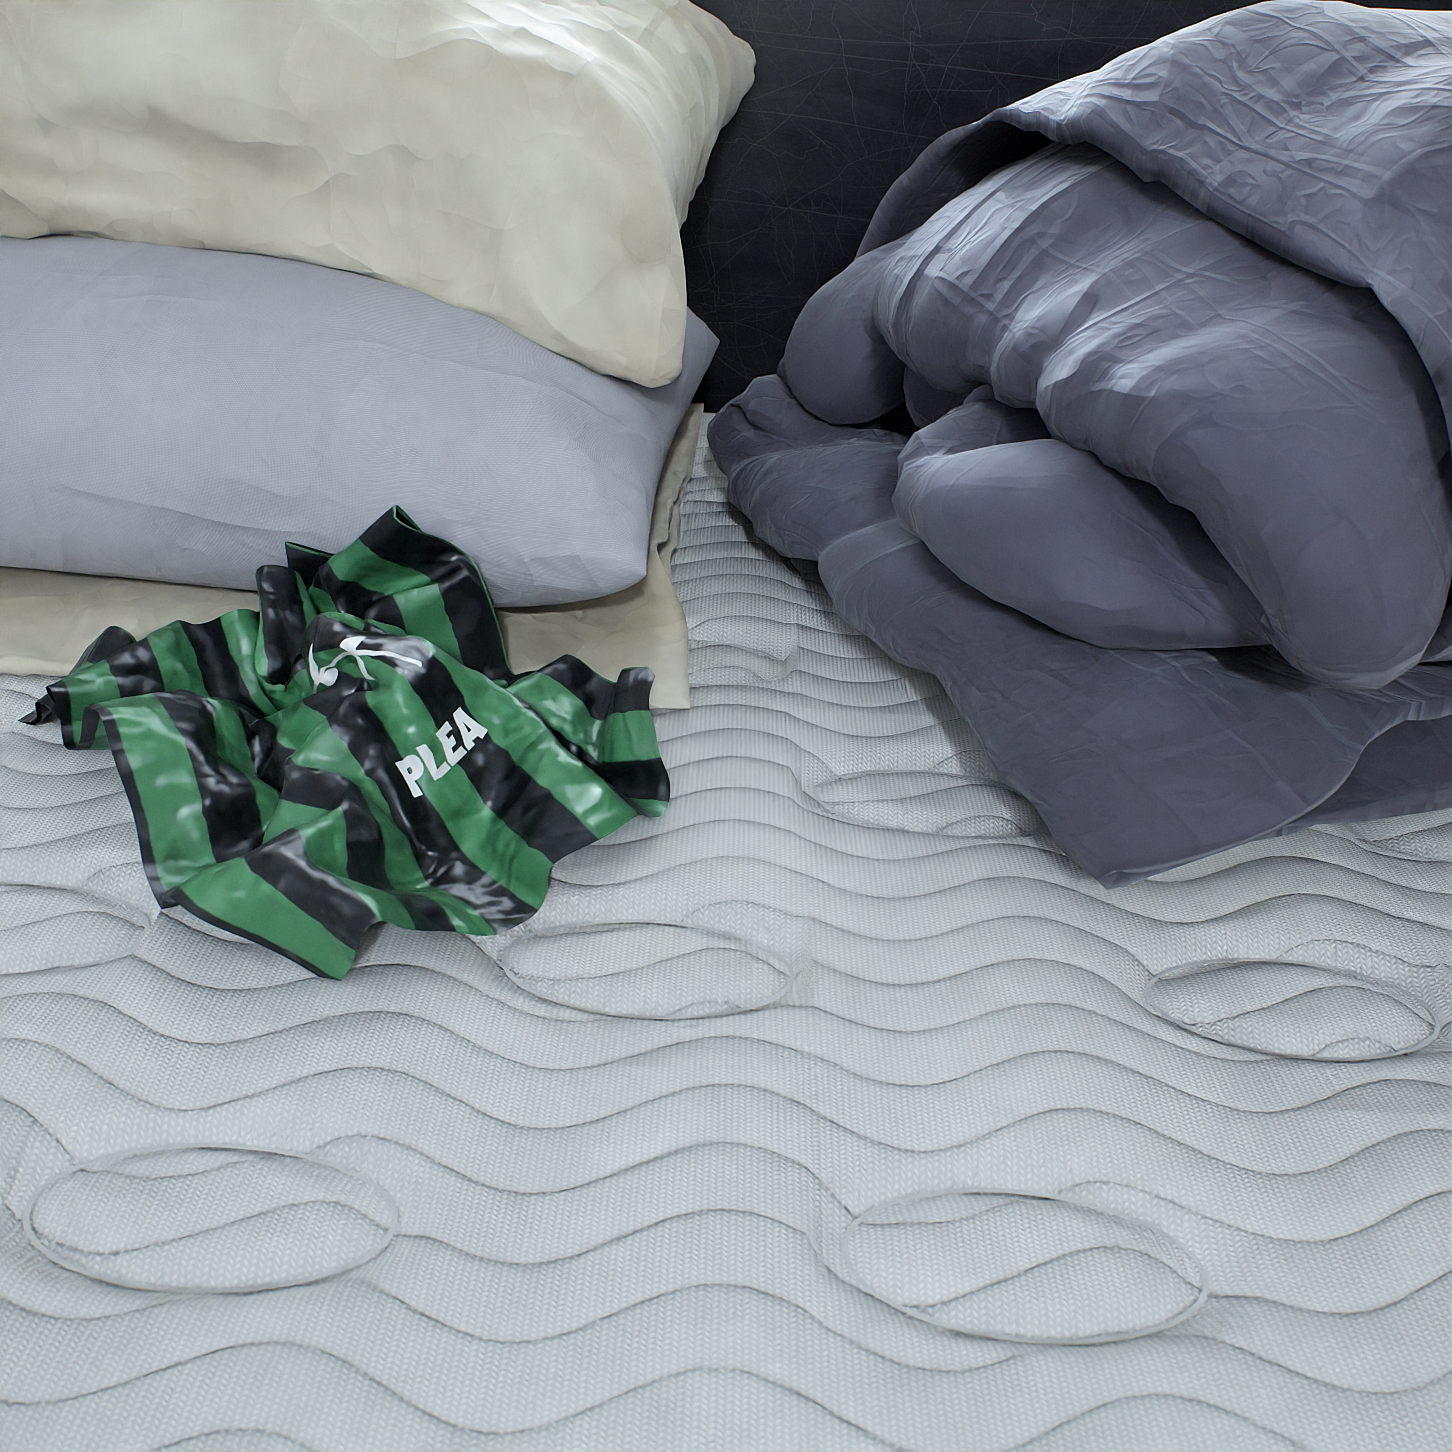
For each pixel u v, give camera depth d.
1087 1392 0.375
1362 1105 0.475
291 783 0.538
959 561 0.571
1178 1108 0.468
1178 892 0.575
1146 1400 0.374
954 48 1.013
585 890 0.555
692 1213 0.417
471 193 0.707
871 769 0.660
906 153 1.050
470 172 0.699
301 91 0.689
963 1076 0.472
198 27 0.694
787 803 0.609
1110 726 0.534
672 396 0.815
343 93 0.688
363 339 0.672
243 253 0.742
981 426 0.636
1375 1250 0.422
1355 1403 0.376
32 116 0.705
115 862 0.553
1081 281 0.593
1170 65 0.616
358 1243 0.414
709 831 0.589
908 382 0.763
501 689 0.586
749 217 1.075
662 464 0.779
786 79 1.025
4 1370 0.362
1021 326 0.599
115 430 0.652
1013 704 0.566
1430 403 0.498
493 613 0.663
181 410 0.649
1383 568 0.462
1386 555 0.463
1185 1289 0.417
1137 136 0.599
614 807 0.558
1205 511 0.504
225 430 0.645
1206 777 0.510
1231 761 0.512
